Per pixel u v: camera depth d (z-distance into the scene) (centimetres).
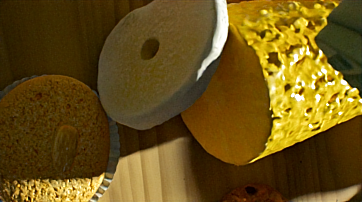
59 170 20.1
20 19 21.0
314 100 21.0
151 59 20.3
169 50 19.8
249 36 19.6
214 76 22.0
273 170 30.7
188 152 26.7
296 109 20.4
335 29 5.8
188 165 26.7
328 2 23.2
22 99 19.6
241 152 22.1
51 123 20.2
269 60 19.5
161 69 19.6
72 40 22.5
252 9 21.4
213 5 19.3
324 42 5.8
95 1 23.2
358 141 36.1
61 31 22.2
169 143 25.9
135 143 24.6
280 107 19.8
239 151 22.2
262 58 19.3
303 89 20.4
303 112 20.8
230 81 21.1
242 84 20.4
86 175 21.3
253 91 20.0
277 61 19.6
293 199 31.9
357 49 5.0
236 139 22.2
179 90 18.5
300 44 20.6
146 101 19.4
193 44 19.0
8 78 20.8
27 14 21.2
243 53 19.7
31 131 19.7
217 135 23.5
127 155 24.4
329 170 34.1
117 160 22.7
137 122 19.7
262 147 20.7
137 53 21.0
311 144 32.8
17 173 19.4
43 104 20.0
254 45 19.4
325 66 21.2
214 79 22.0
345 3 5.9
